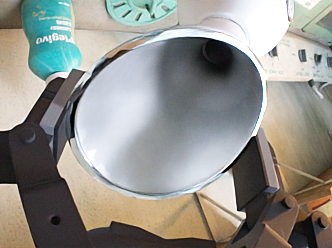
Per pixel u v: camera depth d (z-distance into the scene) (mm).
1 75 448
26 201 55
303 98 1048
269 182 94
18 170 64
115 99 109
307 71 890
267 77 720
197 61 144
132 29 649
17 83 459
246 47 88
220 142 124
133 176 115
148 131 126
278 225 79
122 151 115
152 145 125
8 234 341
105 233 63
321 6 697
